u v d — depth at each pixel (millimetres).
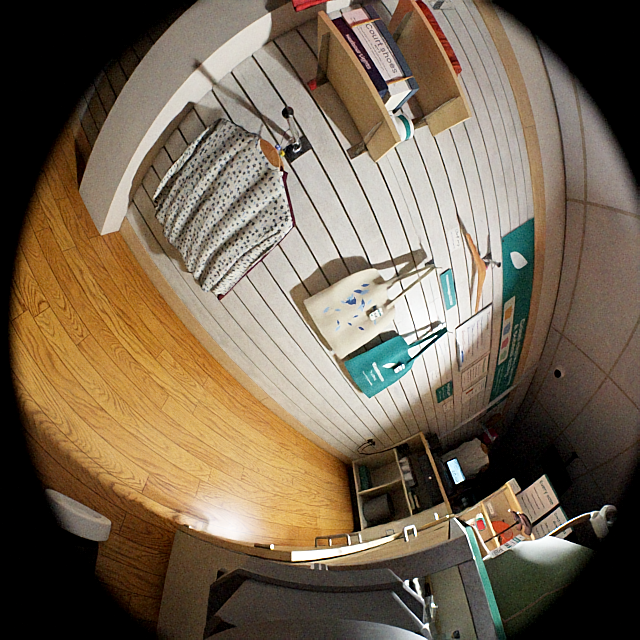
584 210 412
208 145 357
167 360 621
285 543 658
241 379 999
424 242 707
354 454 1645
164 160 405
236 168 412
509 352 1160
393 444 1628
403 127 409
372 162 542
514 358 1220
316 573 59
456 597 255
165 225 441
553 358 1141
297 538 738
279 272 726
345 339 867
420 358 1048
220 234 495
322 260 720
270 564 60
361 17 149
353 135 488
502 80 269
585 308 644
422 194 605
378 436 1490
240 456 767
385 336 938
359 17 149
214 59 210
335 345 879
